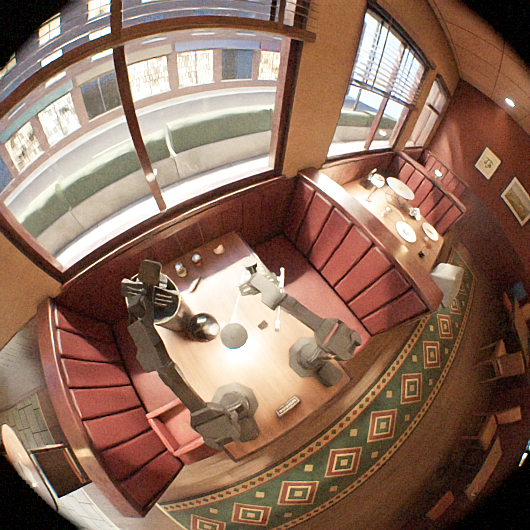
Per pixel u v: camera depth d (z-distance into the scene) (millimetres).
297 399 696
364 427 1126
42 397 679
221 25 229
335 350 452
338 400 1293
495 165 1266
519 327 852
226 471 875
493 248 1907
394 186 1446
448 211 1521
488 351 1393
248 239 1397
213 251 1105
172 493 611
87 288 712
